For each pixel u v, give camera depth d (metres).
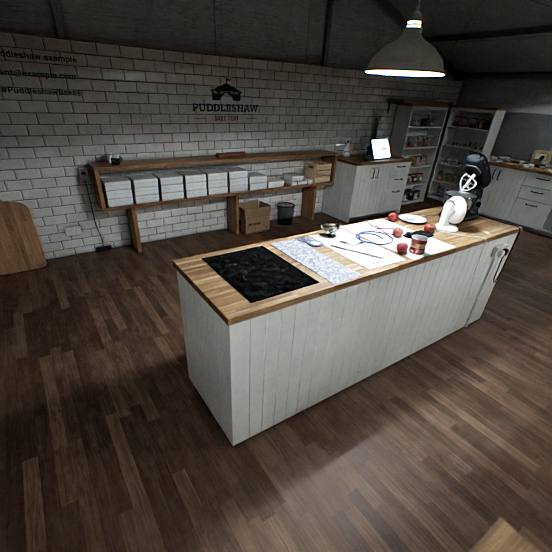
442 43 5.098
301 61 4.413
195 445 1.890
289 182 4.712
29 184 3.339
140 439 1.906
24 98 3.033
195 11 3.549
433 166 6.660
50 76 3.059
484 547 0.735
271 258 1.925
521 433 2.052
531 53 4.725
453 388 2.346
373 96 5.085
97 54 3.162
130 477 1.720
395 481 1.762
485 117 5.840
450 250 2.176
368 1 4.529
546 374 2.510
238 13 3.771
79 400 2.118
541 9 3.838
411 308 2.280
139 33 3.388
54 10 2.974
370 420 2.086
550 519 1.641
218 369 1.738
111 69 3.266
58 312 2.904
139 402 2.126
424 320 2.479
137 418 2.024
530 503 1.699
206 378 1.970
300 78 4.333
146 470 1.755
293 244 2.116
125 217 3.976
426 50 1.617
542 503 1.703
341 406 2.171
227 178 4.203
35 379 2.250
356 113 5.063
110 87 3.325
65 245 3.768
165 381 2.287
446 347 2.730
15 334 2.633
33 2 2.918
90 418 2.009
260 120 4.310
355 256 2.001
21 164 3.234
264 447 1.898
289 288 1.646
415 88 5.461
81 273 3.505
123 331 2.723
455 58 5.572
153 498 1.638
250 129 4.295
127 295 3.183
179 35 3.573
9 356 2.424
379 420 2.089
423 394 2.287
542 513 1.662
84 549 1.453
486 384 2.393
